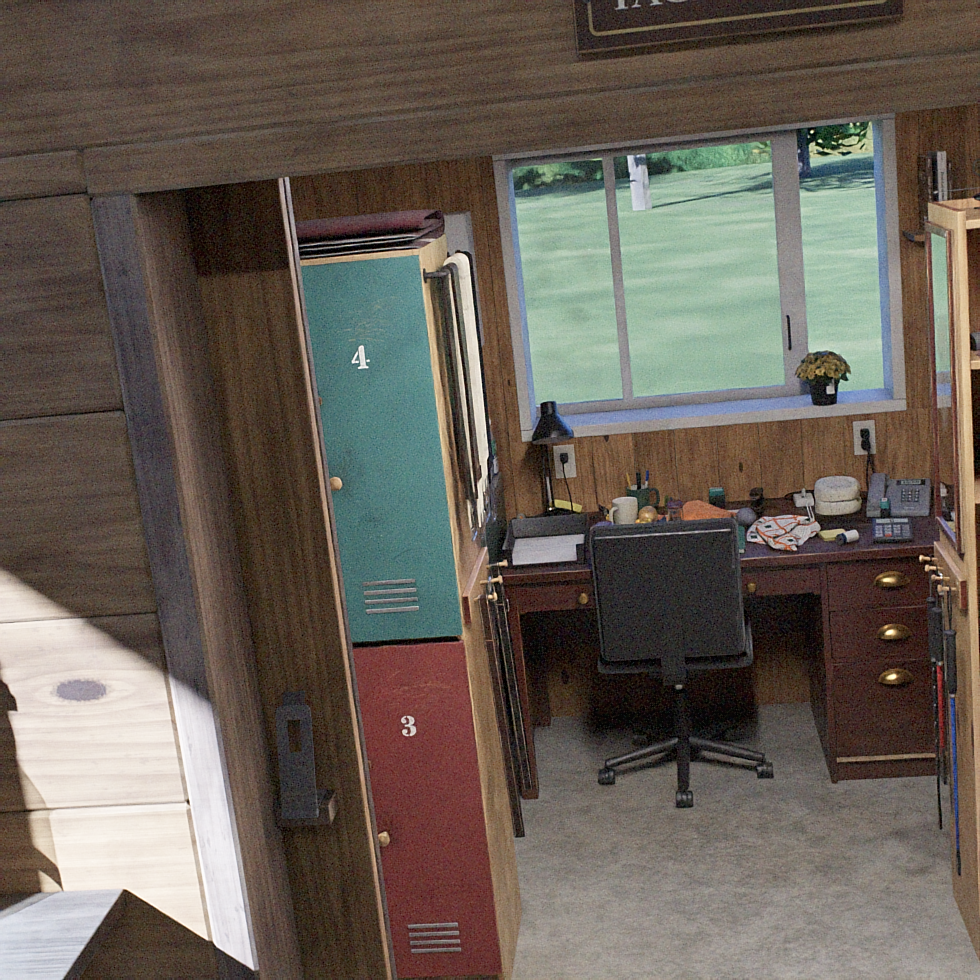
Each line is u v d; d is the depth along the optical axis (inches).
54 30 47.10
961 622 134.58
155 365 49.48
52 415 50.75
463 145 46.69
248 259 54.47
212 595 52.94
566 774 188.81
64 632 52.27
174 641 51.87
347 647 58.73
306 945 61.29
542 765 192.23
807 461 194.87
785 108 45.45
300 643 58.01
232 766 53.68
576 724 204.09
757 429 194.51
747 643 177.53
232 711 54.18
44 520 51.29
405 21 45.95
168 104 47.31
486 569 144.67
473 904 137.80
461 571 133.16
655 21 44.66
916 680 174.07
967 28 44.37
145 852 54.09
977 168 183.74
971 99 44.85
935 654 139.86
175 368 50.89
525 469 199.02
